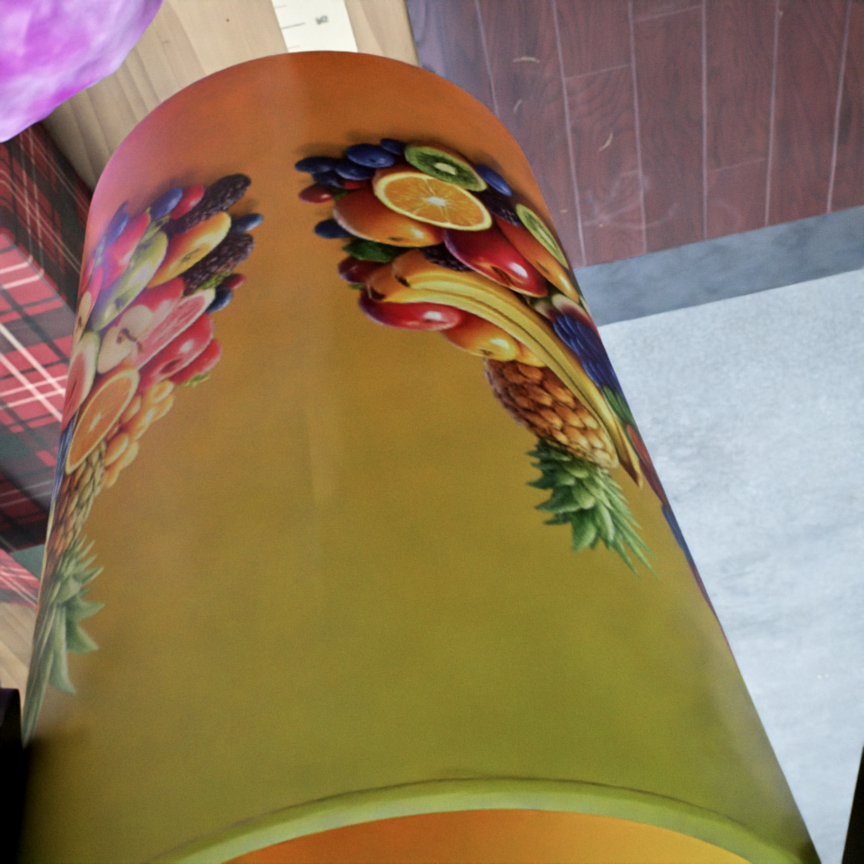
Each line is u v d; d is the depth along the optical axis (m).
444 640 0.155
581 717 0.152
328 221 0.207
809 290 2.572
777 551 3.375
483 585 0.161
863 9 2.058
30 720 0.178
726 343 2.665
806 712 4.232
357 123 0.225
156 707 0.158
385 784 0.143
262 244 0.205
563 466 0.181
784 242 2.442
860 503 3.244
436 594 0.160
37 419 0.654
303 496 0.171
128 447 0.190
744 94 2.155
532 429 0.183
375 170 0.216
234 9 0.588
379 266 0.200
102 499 0.187
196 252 0.209
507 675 0.153
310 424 0.179
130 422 0.193
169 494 0.179
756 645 3.793
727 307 2.575
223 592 0.164
